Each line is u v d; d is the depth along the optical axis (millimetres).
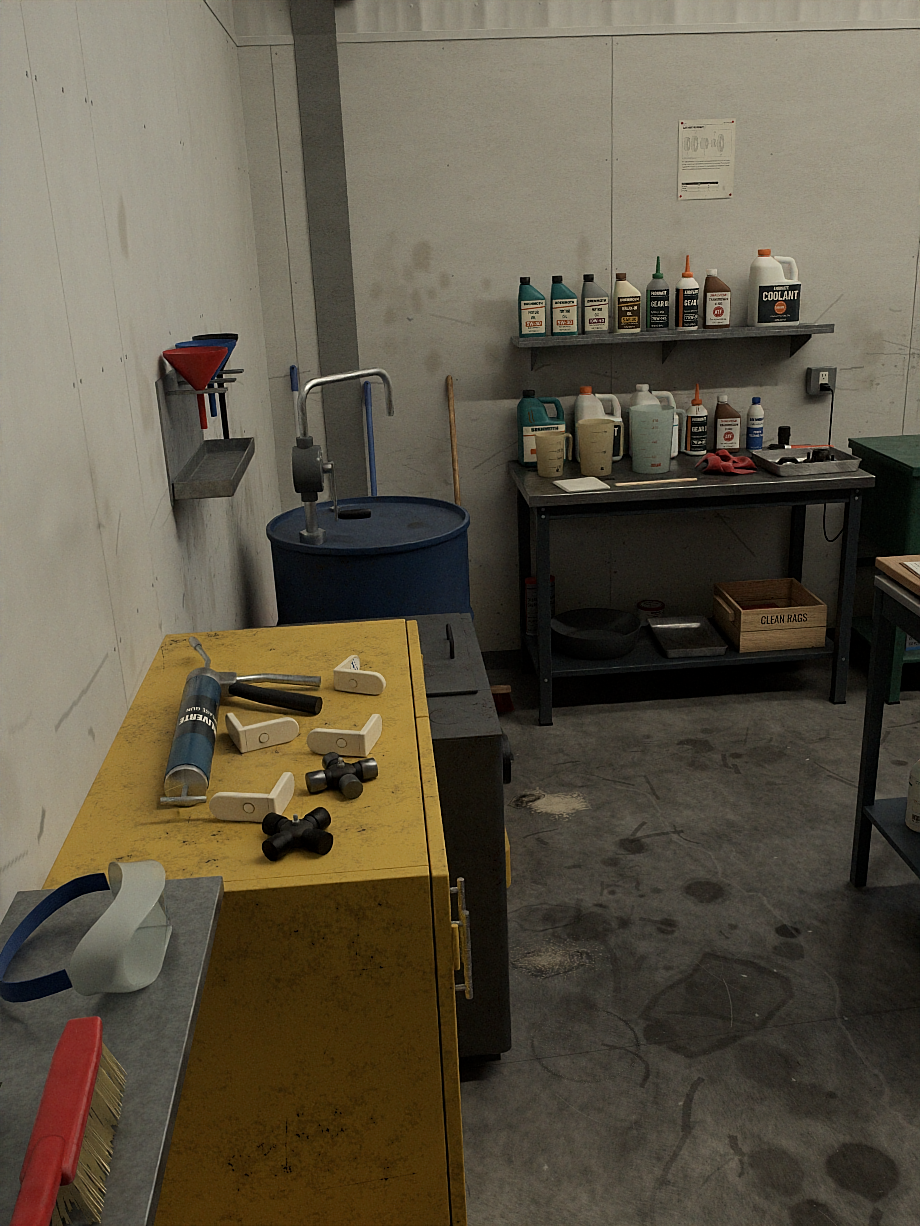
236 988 1268
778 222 4213
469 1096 2418
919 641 2634
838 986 2712
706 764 3834
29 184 1366
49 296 1423
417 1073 1330
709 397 4414
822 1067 2457
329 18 3831
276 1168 1360
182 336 2396
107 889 1116
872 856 3250
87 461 1558
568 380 4342
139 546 1851
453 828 2227
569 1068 2486
